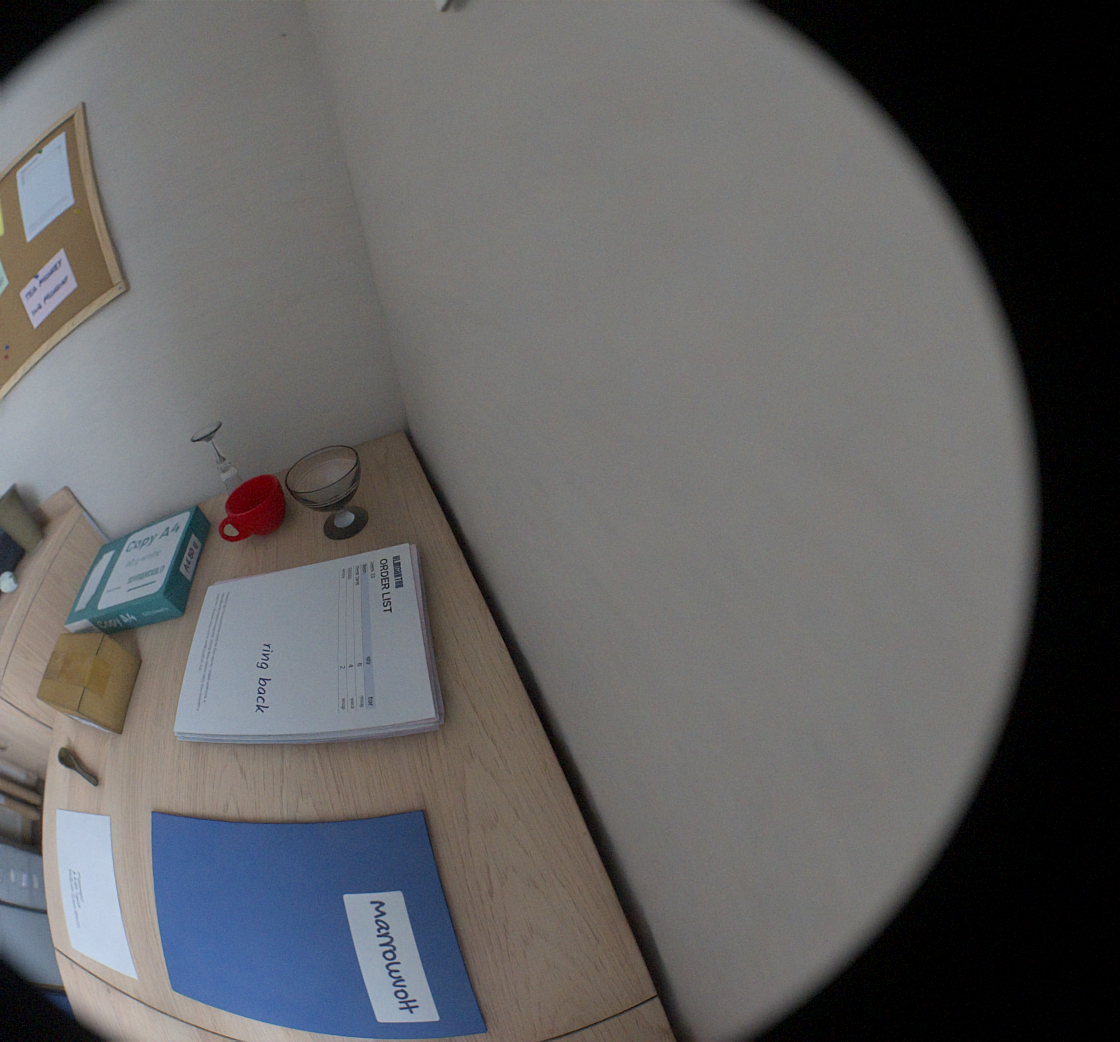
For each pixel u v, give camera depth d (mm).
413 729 270
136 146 183
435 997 82
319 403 612
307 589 388
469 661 319
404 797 231
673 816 96
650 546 100
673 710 98
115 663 312
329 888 167
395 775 247
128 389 459
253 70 164
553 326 111
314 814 223
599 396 102
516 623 320
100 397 441
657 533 94
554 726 277
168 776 243
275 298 465
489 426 224
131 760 252
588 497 132
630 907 135
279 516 504
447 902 157
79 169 147
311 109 256
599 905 129
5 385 299
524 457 184
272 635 346
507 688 291
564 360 114
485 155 88
